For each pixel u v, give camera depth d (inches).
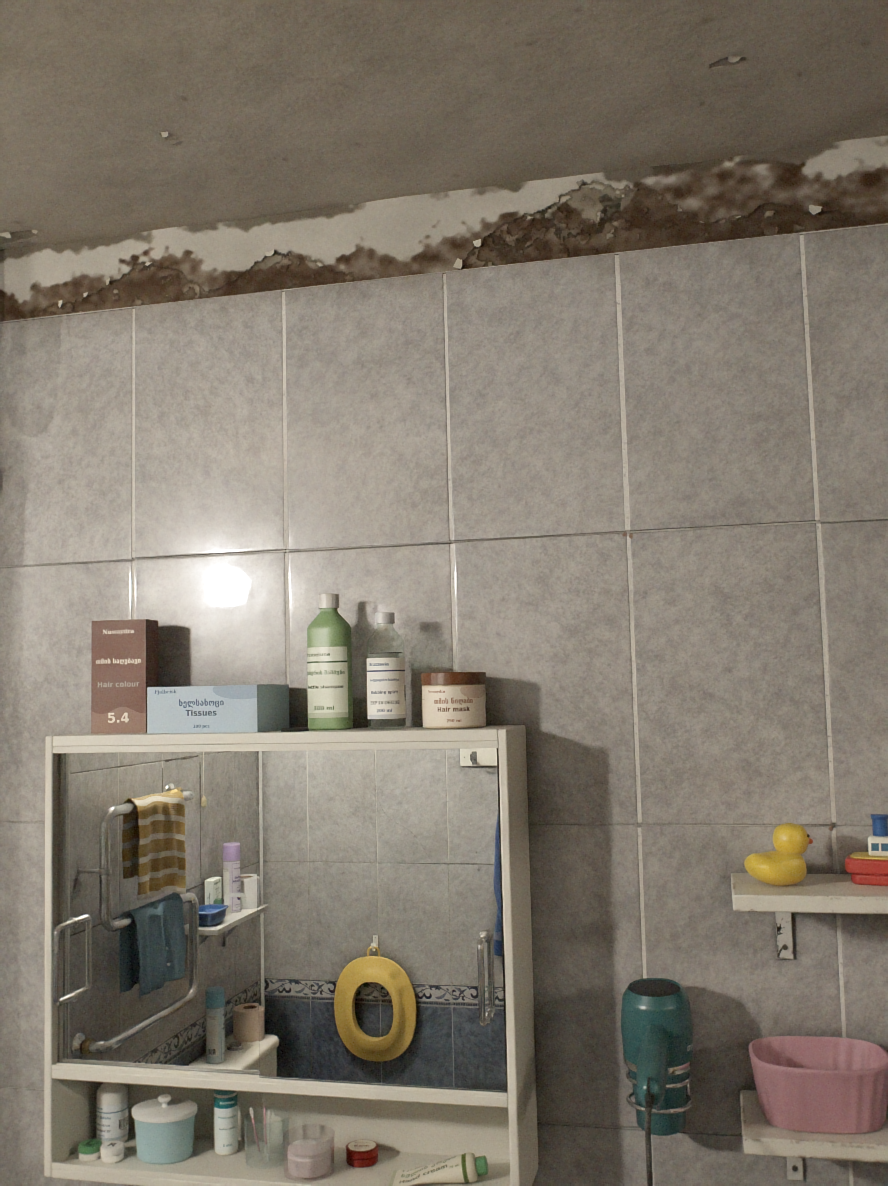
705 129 59.25
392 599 64.61
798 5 48.42
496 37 50.40
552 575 62.58
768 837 58.85
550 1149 60.11
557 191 64.57
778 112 57.68
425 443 64.90
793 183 61.46
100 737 61.66
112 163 61.37
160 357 69.30
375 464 65.50
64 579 69.60
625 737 60.95
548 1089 60.38
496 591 63.24
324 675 61.54
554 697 62.01
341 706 61.30
